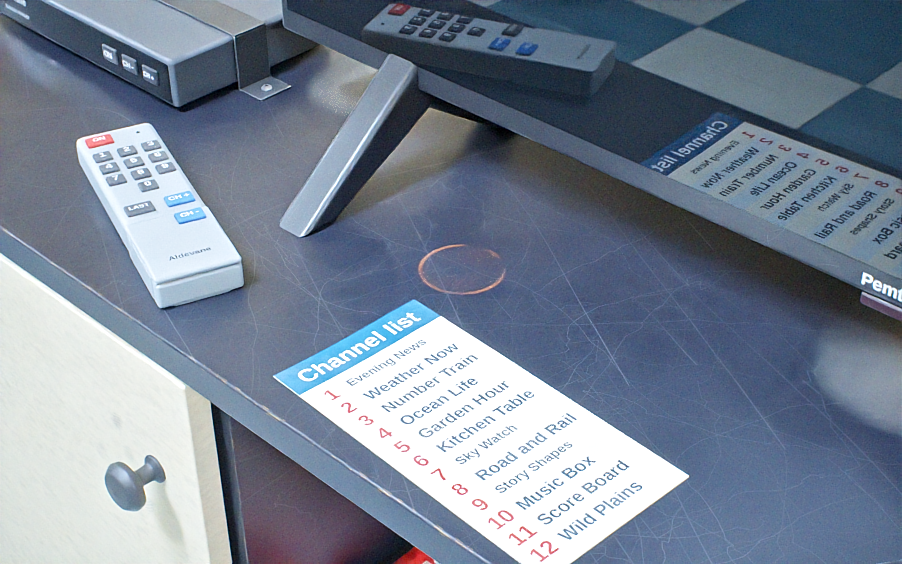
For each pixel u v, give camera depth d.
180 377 0.855
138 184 0.944
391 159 1.013
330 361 0.830
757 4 0.734
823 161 0.747
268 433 0.807
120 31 1.082
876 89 0.706
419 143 1.030
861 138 0.724
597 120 0.849
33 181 0.996
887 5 0.682
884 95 0.704
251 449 0.910
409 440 0.774
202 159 1.016
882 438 0.772
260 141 1.035
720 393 0.804
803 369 0.819
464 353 0.833
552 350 0.837
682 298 0.876
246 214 0.958
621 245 0.922
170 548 0.980
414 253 0.919
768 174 0.776
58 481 1.078
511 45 0.873
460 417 0.789
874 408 0.792
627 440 0.772
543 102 0.875
